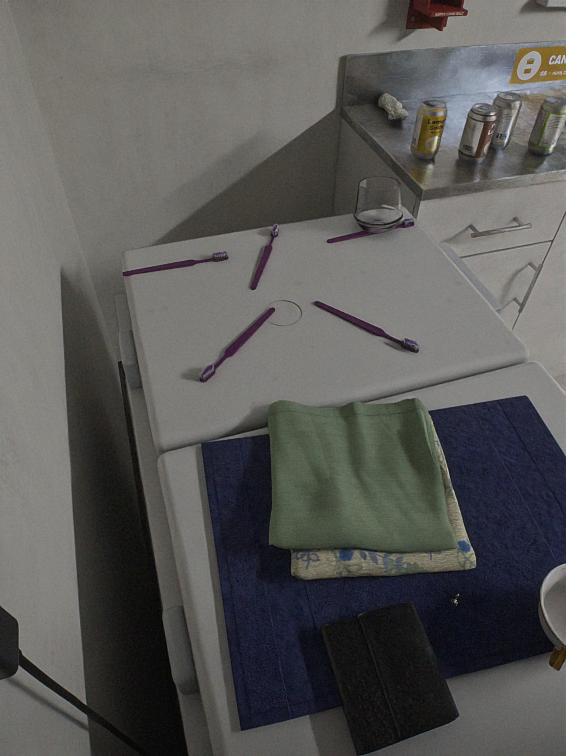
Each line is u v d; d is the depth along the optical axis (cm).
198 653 51.8
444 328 83.6
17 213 74.3
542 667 50.9
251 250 96.9
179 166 142.8
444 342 81.5
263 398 73.5
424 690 47.5
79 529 69.7
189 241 98.6
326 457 64.8
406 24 132.7
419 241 99.8
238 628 52.8
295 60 131.7
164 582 65.5
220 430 70.5
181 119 133.9
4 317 56.7
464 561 56.2
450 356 79.5
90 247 152.1
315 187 160.7
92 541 76.2
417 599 54.9
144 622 108.3
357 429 67.6
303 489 61.3
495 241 133.2
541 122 120.7
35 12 108.1
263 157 148.4
